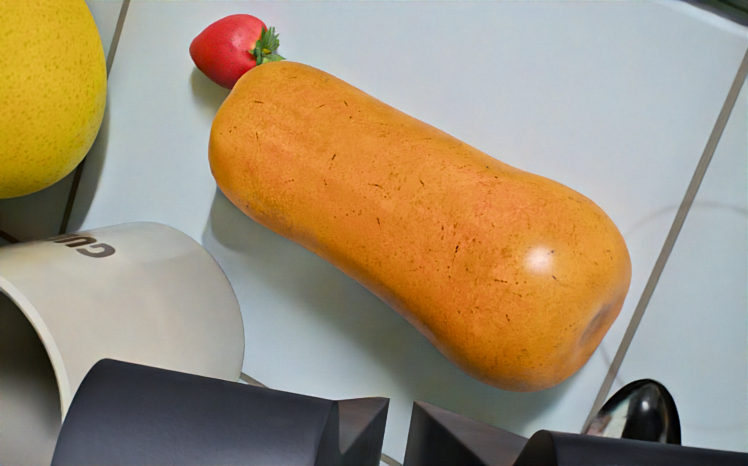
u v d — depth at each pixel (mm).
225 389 100
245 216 424
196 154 430
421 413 161
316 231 359
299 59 407
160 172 437
